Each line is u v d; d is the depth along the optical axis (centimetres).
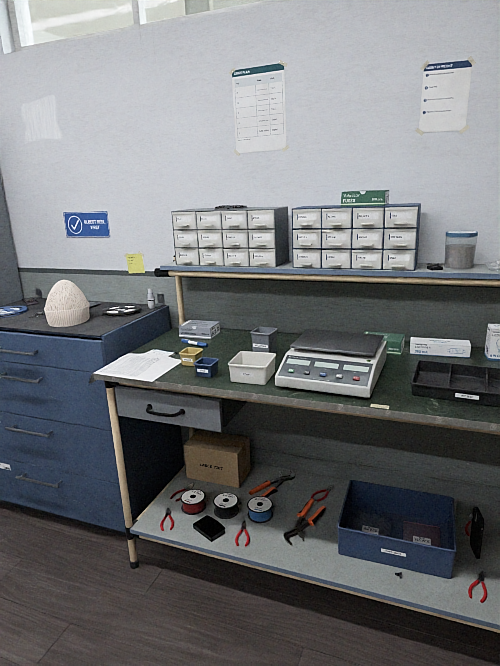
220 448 208.8
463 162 162.6
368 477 211.1
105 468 196.0
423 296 180.1
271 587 181.4
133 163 208.0
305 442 217.6
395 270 161.9
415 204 159.9
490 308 172.9
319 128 176.2
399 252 159.6
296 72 173.5
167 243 213.5
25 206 236.5
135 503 206.6
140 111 199.8
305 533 180.2
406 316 184.6
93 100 206.2
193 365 168.8
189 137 195.4
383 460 206.0
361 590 154.6
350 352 147.0
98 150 212.4
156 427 218.3
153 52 190.5
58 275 241.6
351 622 165.6
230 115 186.7
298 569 163.5
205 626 166.5
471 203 165.3
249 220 175.5
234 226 178.4
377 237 160.8
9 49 218.1
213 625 166.7
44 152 223.1
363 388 135.9
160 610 173.6
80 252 232.5
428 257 175.5
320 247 169.1
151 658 156.0
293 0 167.0
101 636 164.4
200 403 156.4
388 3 157.2
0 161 234.0
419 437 197.0
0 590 185.4
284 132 181.0
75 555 201.6
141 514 197.3
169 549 202.7
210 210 180.1
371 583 156.6
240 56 178.9
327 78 170.3
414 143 166.3
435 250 173.9
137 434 204.2
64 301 190.4
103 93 203.5
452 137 161.7
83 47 200.7
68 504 211.3
